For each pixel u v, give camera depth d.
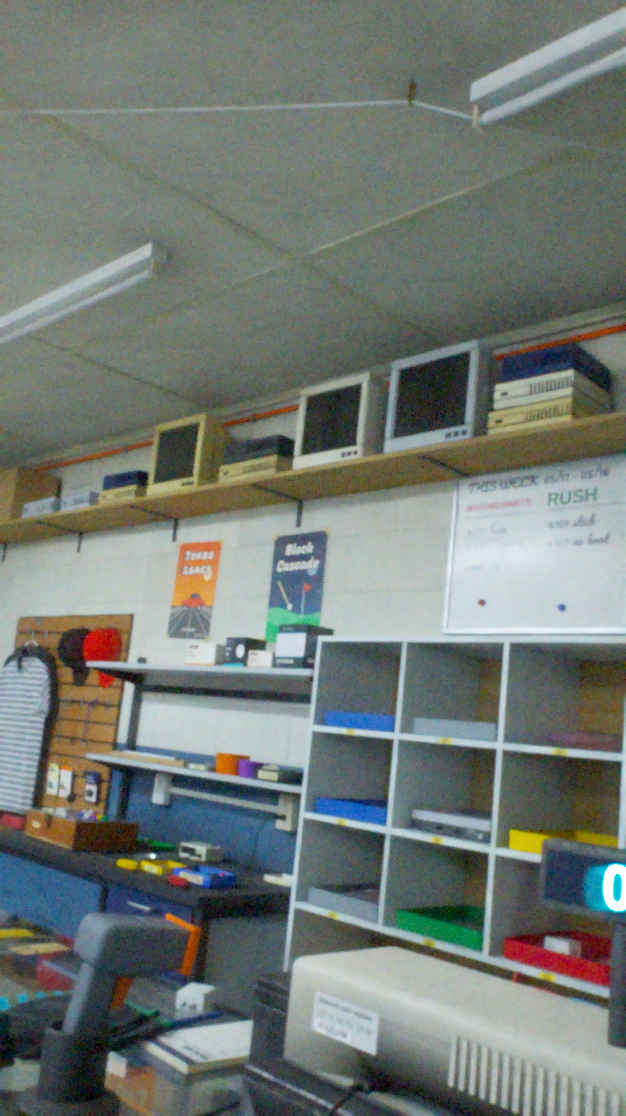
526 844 2.247
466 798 2.749
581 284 2.649
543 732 2.454
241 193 2.378
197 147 2.208
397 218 2.406
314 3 1.737
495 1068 0.669
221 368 3.550
